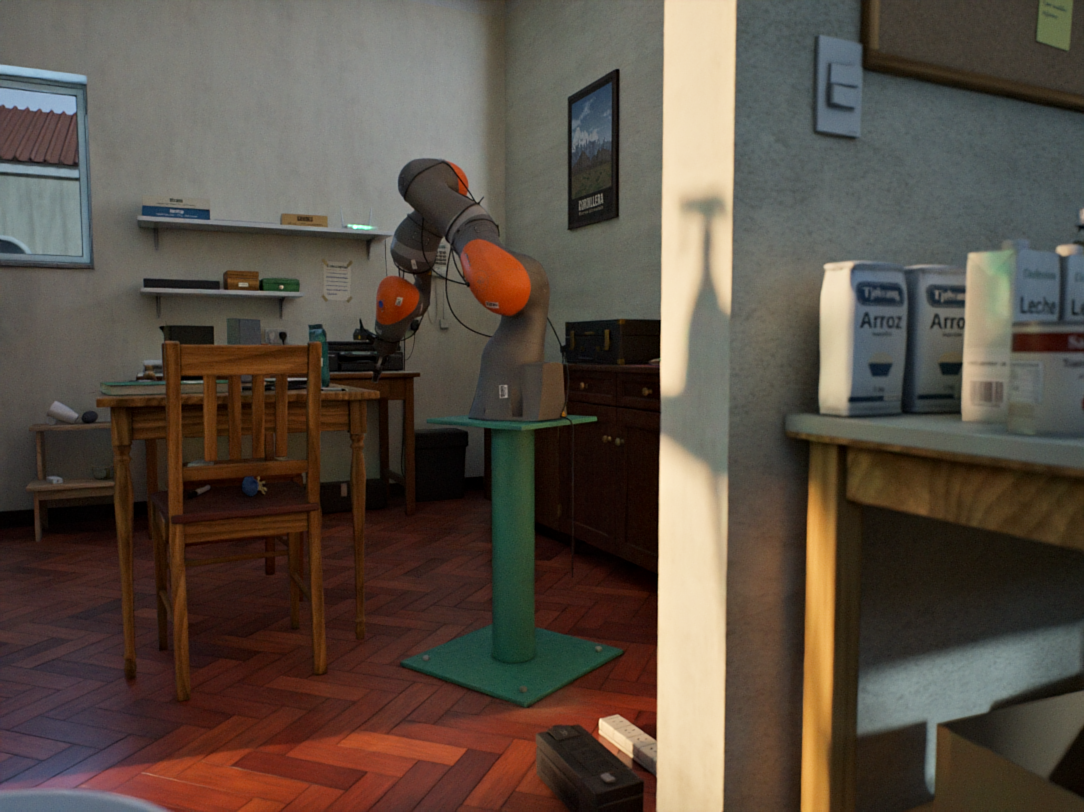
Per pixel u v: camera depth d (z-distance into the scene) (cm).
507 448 218.9
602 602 280.5
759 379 104.3
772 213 103.5
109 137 406.0
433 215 226.8
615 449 303.2
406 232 239.1
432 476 463.1
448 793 160.5
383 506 441.0
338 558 339.0
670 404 113.9
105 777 166.7
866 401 99.7
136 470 420.9
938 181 115.9
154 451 370.4
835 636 101.9
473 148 487.9
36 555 344.4
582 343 327.4
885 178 111.5
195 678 216.3
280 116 439.8
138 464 421.1
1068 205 128.7
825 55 104.5
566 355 340.3
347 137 455.7
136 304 415.9
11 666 224.6
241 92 430.7
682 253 110.2
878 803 118.9
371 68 459.0
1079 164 129.2
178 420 198.8
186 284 401.5
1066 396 77.4
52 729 187.6
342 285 459.6
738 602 105.2
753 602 106.3
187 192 422.7
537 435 371.8
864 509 113.9
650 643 241.6
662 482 116.3
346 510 432.3
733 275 101.5
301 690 208.7
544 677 213.5
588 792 146.1
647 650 236.1
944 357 104.0
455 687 210.4
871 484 97.2
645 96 357.2
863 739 116.7
